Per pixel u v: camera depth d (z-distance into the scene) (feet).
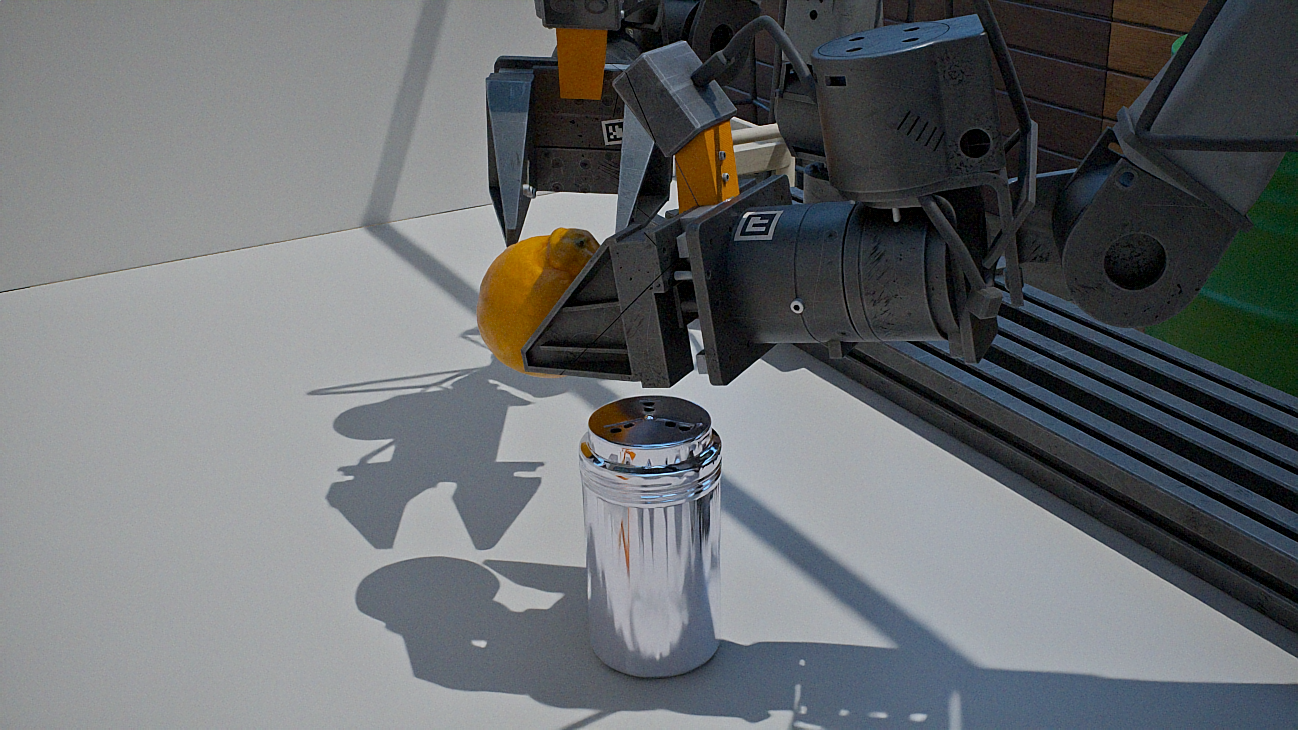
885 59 1.880
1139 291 1.948
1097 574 2.601
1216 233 1.900
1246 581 2.479
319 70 4.342
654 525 2.221
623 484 2.200
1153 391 2.988
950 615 2.494
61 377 3.539
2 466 3.105
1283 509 2.529
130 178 4.180
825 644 2.425
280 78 4.294
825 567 2.648
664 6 3.110
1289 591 2.432
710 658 2.397
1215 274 6.613
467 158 4.668
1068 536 2.725
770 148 7.468
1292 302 6.339
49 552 2.767
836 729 2.218
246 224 4.390
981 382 3.051
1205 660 2.354
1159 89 1.814
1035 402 2.976
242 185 4.345
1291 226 6.244
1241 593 2.495
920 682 2.321
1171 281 1.935
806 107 3.525
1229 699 2.258
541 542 2.756
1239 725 2.199
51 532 2.838
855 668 2.361
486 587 2.615
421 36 4.460
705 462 2.221
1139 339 3.241
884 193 1.958
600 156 2.736
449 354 3.609
